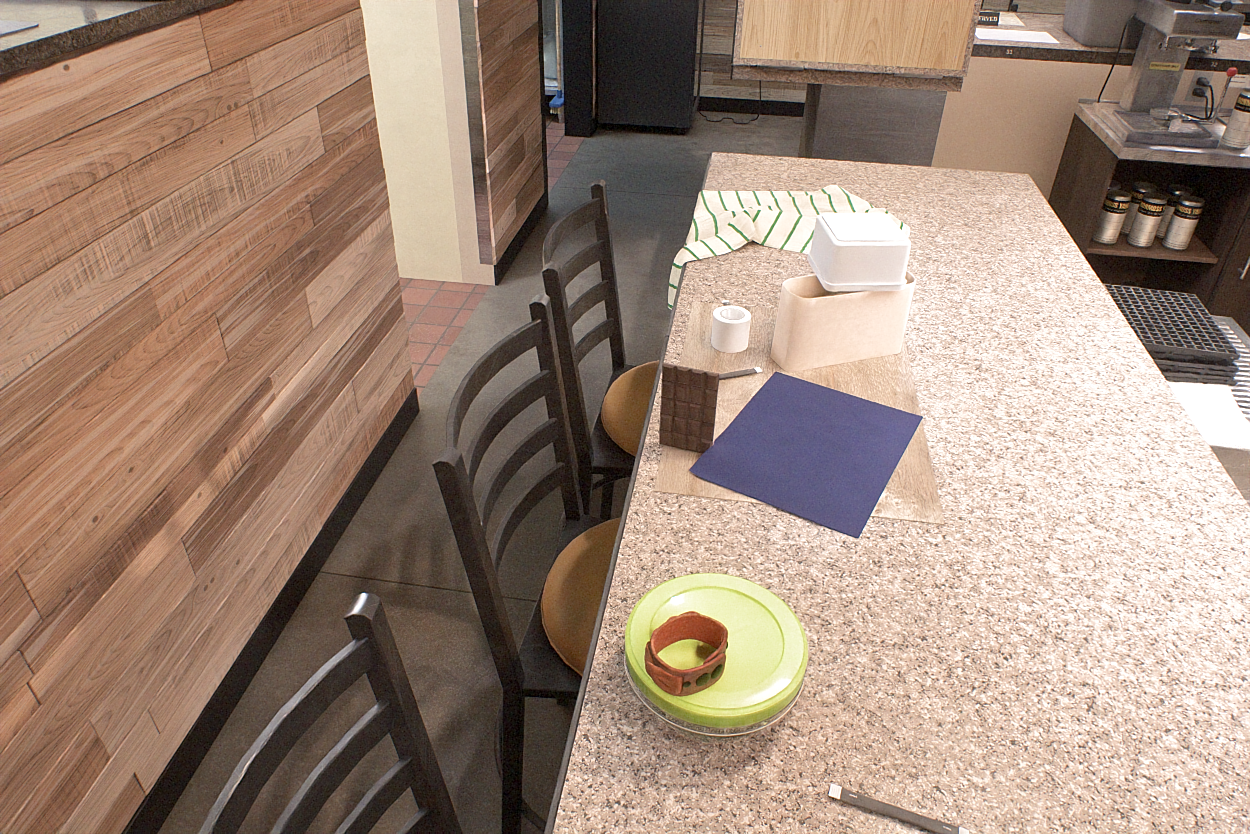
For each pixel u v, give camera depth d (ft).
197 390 5.768
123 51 4.772
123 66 4.785
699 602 2.598
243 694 6.729
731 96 20.024
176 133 5.274
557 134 18.644
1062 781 2.374
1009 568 3.057
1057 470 3.525
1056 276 5.042
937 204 5.961
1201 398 5.767
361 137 7.791
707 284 4.881
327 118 7.139
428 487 8.840
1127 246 10.339
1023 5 17.997
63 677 4.797
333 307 7.595
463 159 11.615
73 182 4.503
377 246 8.370
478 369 4.346
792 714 2.547
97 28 4.475
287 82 6.479
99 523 4.981
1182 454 3.626
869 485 3.418
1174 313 6.154
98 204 4.714
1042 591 2.967
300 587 7.493
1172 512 3.317
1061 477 3.487
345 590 7.653
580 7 17.036
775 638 2.487
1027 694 2.613
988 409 3.885
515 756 4.711
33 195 4.255
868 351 4.195
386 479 8.935
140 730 5.515
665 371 3.407
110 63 4.686
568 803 2.306
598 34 17.705
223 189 5.832
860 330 4.091
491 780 6.164
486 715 6.612
